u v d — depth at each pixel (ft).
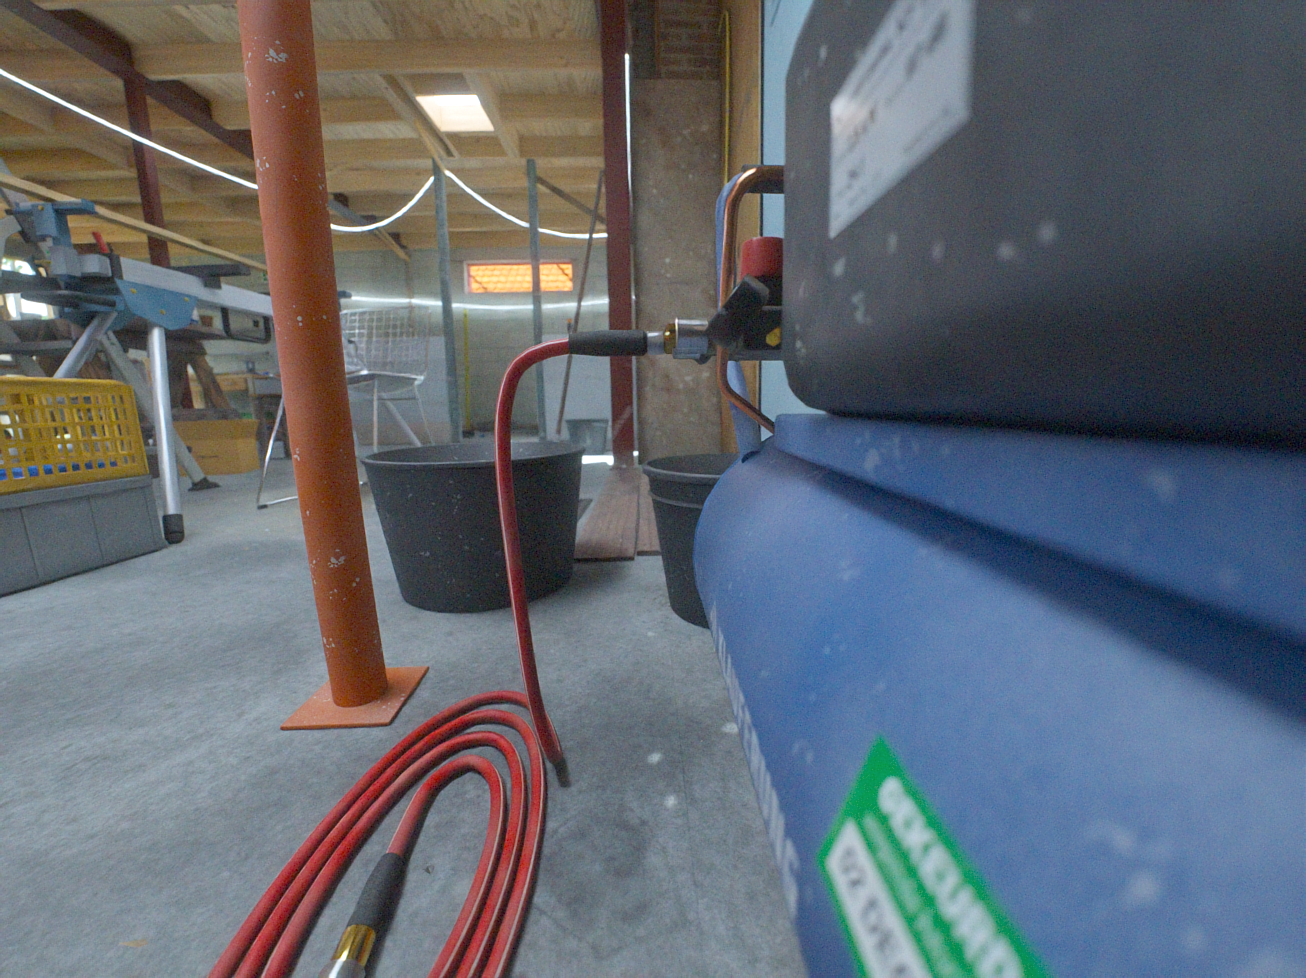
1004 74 0.269
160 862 1.138
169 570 3.339
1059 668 0.302
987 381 0.328
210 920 1.006
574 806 1.343
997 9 0.271
